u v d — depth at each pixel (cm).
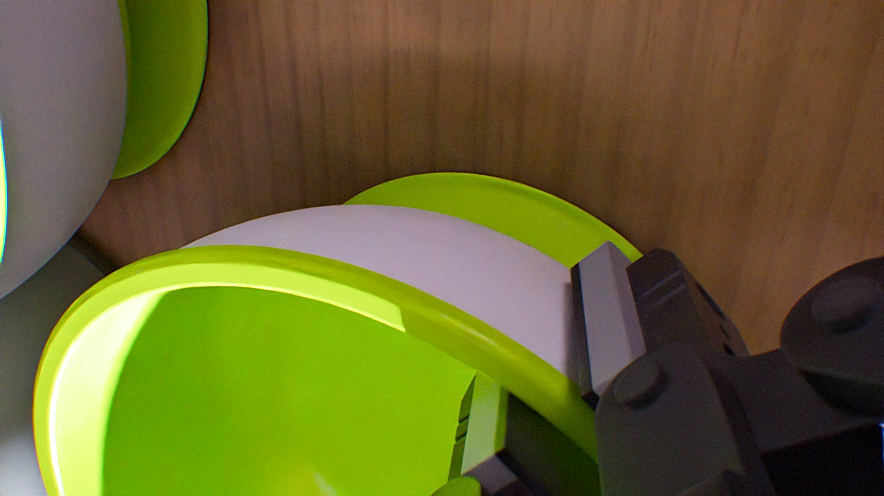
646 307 9.1
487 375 9.1
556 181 15.4
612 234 15.2
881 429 5.4
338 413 18.2
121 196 21.2
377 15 15.5
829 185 13.3
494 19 14.5
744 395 6.6
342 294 9.5
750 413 6.4
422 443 17.5
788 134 13.2
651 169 14.5
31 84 11.9
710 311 9.0
